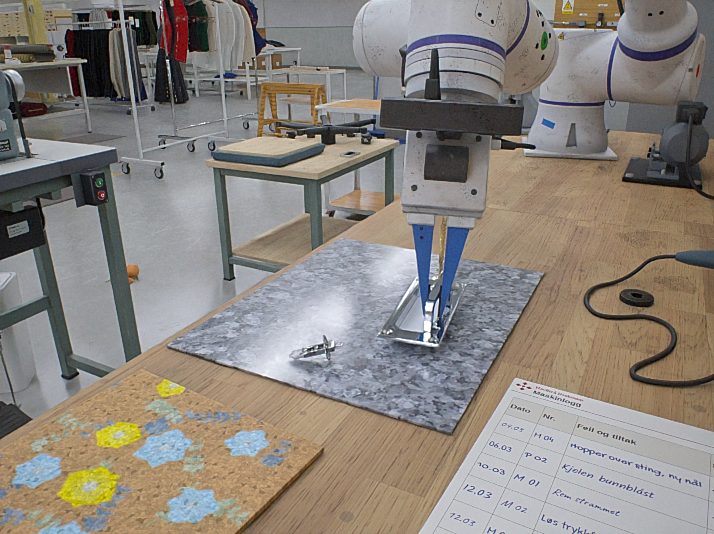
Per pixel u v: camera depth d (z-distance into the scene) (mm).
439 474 410
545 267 763
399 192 4540
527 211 996
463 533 359
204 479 400
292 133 3192
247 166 2641
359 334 594
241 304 660
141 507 375
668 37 1155
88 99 11131
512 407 480
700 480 397
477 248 830
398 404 483
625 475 404
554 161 1367
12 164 1487
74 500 380
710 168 1304
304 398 497
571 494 388
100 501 380
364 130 2885
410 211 585
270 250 2971
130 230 3733
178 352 568
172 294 2825
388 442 443
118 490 389
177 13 5706
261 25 19028
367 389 503
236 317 630
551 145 1413
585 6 5355
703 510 372
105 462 415
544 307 655
